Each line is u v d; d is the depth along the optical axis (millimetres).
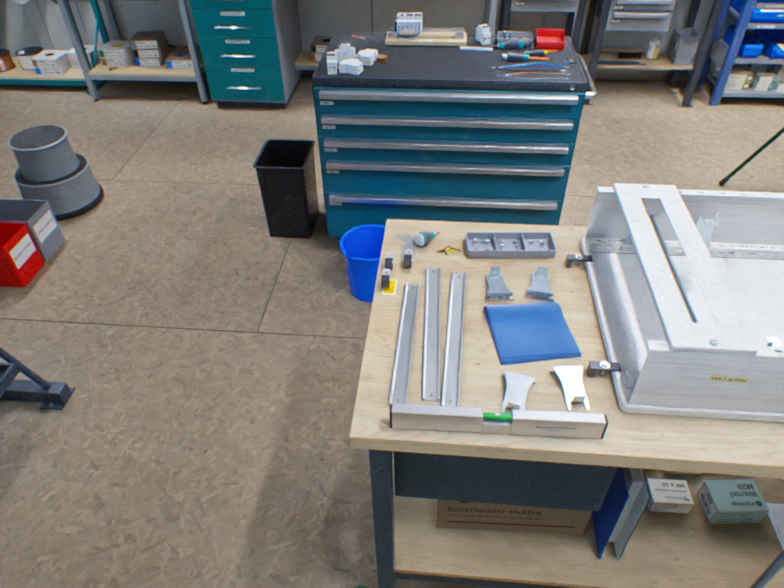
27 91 4649
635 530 1663
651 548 1624
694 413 1168
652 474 1793
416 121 2438
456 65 2489
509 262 1554
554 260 1557
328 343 2545
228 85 4196
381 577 1623
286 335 2585
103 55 4358
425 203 2692
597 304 1400
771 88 4166
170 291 2818
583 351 1313
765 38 4080
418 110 2442
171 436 2200
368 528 1920
